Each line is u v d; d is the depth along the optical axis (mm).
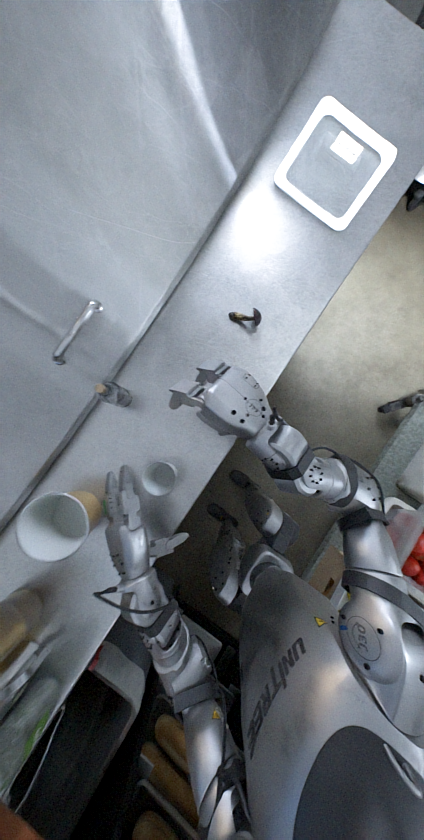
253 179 511
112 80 396
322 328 1437
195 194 460
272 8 457
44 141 380
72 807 829
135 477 491
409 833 262
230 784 349
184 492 489
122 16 392
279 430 312
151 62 409
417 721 287
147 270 456
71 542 462
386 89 514
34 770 951
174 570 1392
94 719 1109
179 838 712
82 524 480
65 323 427
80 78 384
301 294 502
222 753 365
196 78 432
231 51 444
